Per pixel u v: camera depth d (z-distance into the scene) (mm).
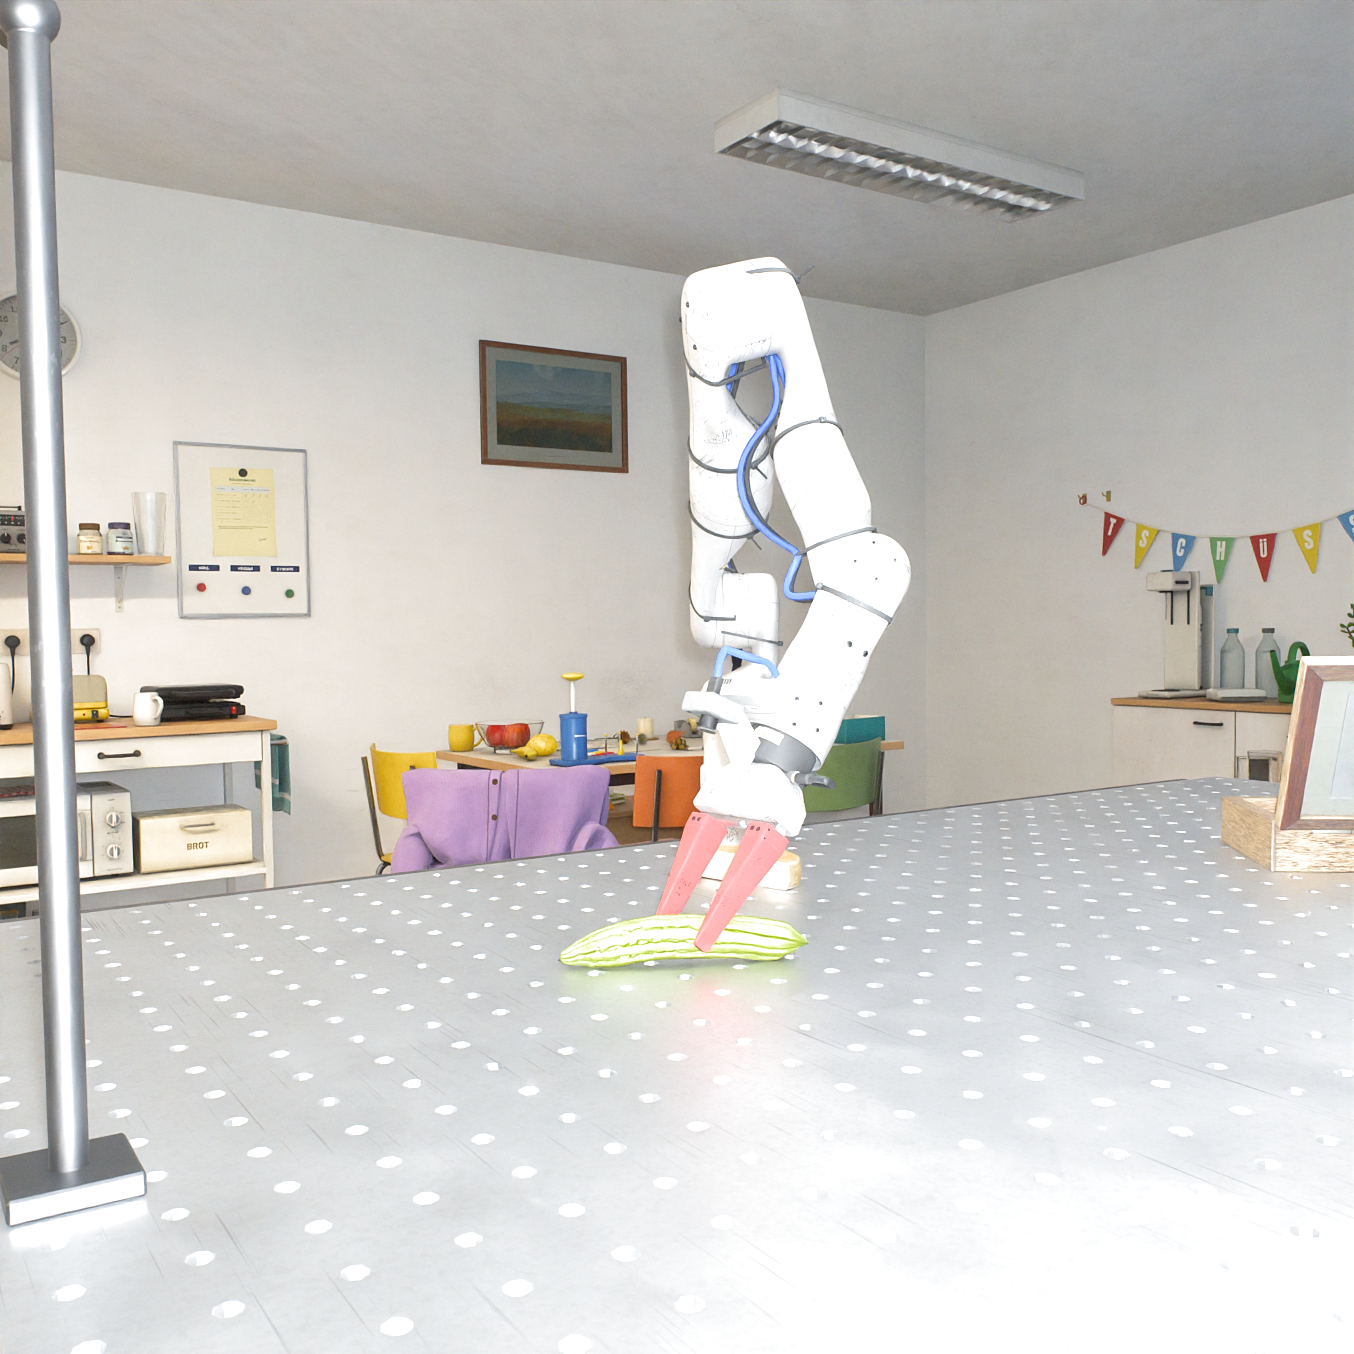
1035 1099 726
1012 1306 507
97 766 3667
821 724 1064
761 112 3531
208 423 4303
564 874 1401
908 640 6127
